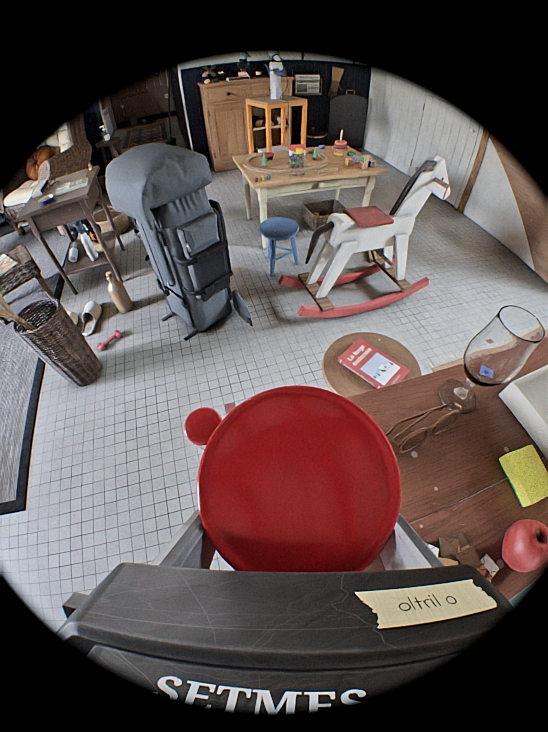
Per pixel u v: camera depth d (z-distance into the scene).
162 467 1.150
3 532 0.986
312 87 2.607
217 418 0.151
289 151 1.833
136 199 0.919
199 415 0.152
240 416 0.132
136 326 1.604
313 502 0.112
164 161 0.892
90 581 0.912
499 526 0.357
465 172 2.131
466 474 0.401
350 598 0.057
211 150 2.759
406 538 0.098
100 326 1.617
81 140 2.079
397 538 0.102
